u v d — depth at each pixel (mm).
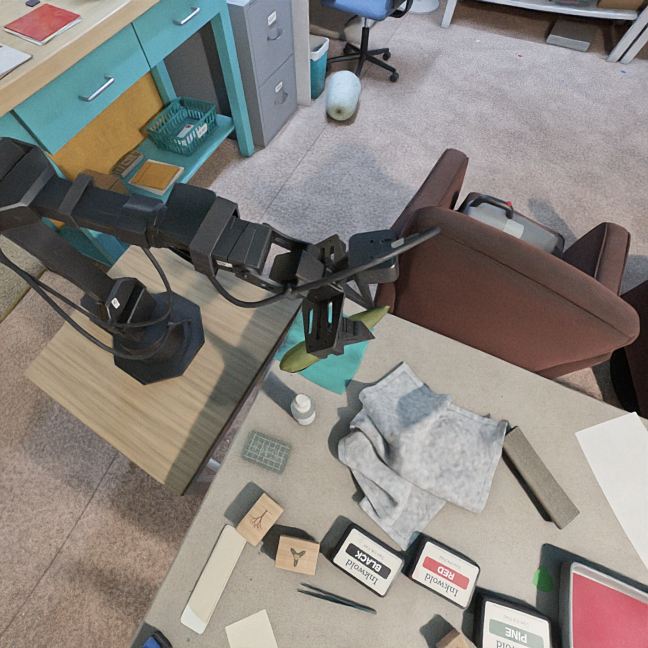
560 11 2269
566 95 2175
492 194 1765
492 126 2016
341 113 1927
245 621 447
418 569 457
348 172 1816
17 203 299
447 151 1124
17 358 1387
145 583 1057
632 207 1746
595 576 460
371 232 337
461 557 463
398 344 622
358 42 2429
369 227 1659
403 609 453
